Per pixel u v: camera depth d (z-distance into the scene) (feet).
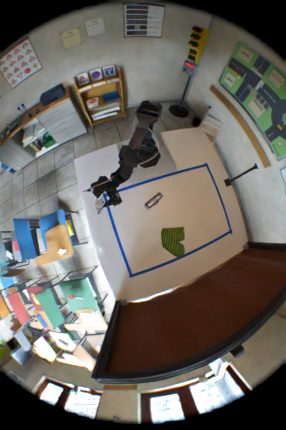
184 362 0.614
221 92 3.617
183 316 1.607
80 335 4.703
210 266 2.673
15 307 2.558
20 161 5.087
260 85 1.498
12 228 5.435
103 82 3.522
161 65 3.641
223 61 2.025
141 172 2.876
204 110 5.528
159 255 2.709
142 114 1.484
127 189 2.883
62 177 5.825
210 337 0.911
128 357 0.957
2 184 5.801
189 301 1.915
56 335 3.357
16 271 2.845
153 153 2.655
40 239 5.411
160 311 1.934
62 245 3.198
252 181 4.547
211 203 2.865
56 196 5.698
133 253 2.710
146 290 2.602
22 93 2.352
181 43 2.070
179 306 1.932
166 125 6.269
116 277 2.636
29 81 2.026
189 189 2.900
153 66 3.684
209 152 3.049
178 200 2.864
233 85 2.690
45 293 2.937
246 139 3.913
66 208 5.627
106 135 6.140
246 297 1.221
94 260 5.349
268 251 1.872
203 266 2.675
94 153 3.000
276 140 2.361
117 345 1.226
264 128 2.652
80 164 2.960
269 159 3.126
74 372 2.776
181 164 2.979
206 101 4.937
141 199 2.858
